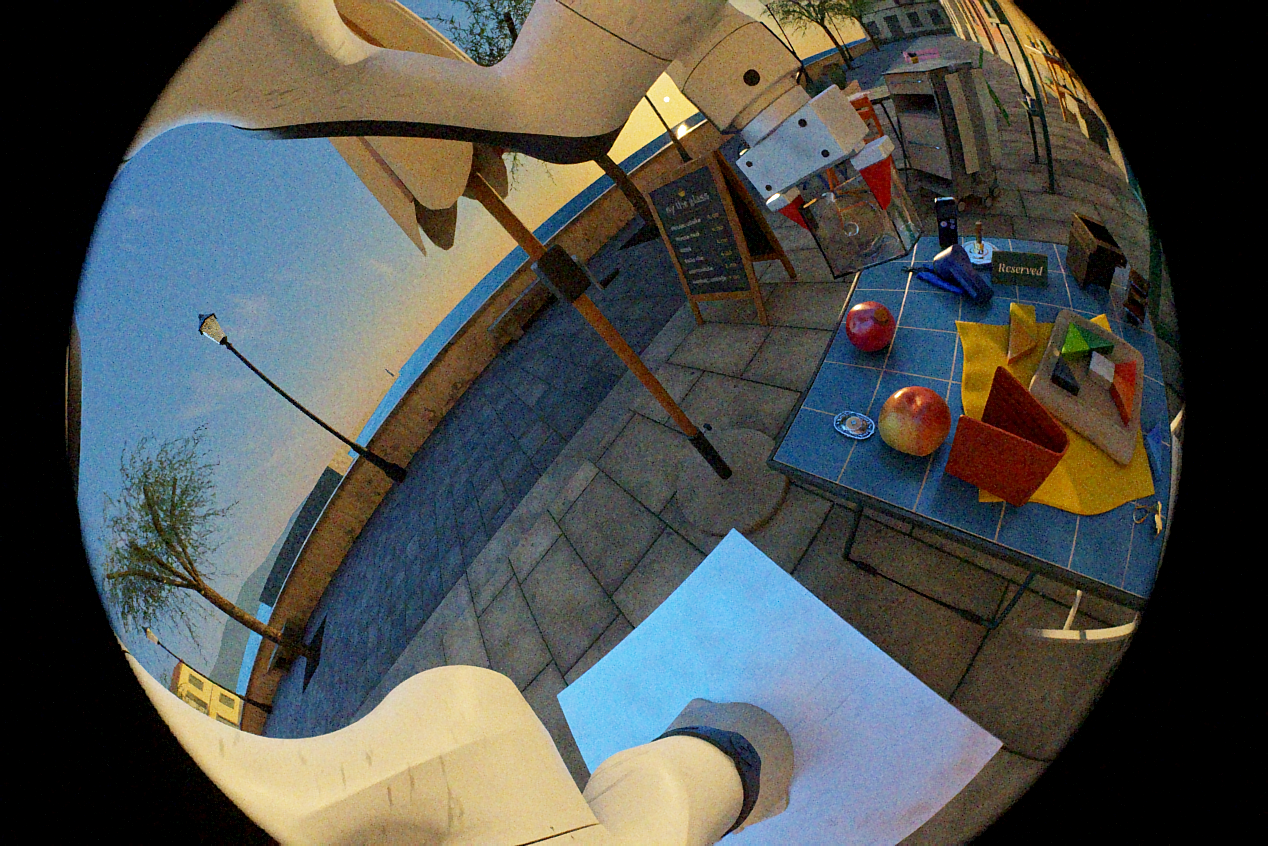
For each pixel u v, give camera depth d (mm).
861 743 180
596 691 393
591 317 706
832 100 141
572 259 636
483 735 101
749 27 124
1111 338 118
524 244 586
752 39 128
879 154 142
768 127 174
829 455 369
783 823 151
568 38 107
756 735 218
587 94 140
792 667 285
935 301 374
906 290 423
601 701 378
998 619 382
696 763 152
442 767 73
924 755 126
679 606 423
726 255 1538
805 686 261
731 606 380
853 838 93
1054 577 120
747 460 1157
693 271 1787
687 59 150
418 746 77
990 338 283
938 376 319
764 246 1661
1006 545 174
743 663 320
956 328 329
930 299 382
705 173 1280
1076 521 120
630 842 74
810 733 220
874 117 1078
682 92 186
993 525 194
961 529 217
